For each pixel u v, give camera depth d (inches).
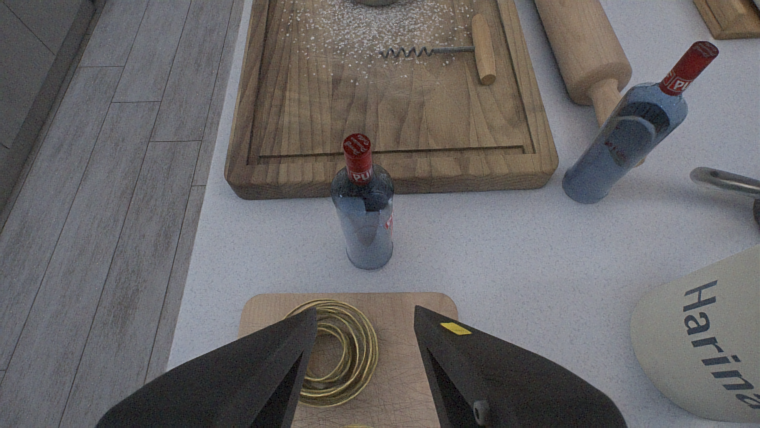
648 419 10.96
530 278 12.80
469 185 13.82
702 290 9.49
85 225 53.38
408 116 14.42
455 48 15.31
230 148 13.88
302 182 13.26
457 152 13.85
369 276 12.91
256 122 14.59
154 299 48.65
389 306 11.87
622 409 11.08
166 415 2.58
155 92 64.05
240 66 17.32
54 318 47.82
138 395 2.81
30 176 57.07
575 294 12.55
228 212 14.06
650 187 14.26
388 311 11.80
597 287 12.64
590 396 2.77
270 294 12.11
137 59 67.48
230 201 14.27
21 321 47.74
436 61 15.65
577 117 15.76
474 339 4.02
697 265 12.92
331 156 13.86
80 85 64.93
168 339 46.47
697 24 18.02
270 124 14.34
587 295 12.53
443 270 12.97
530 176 13.43
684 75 9.23
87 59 67.61
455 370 3.79
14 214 54.32
